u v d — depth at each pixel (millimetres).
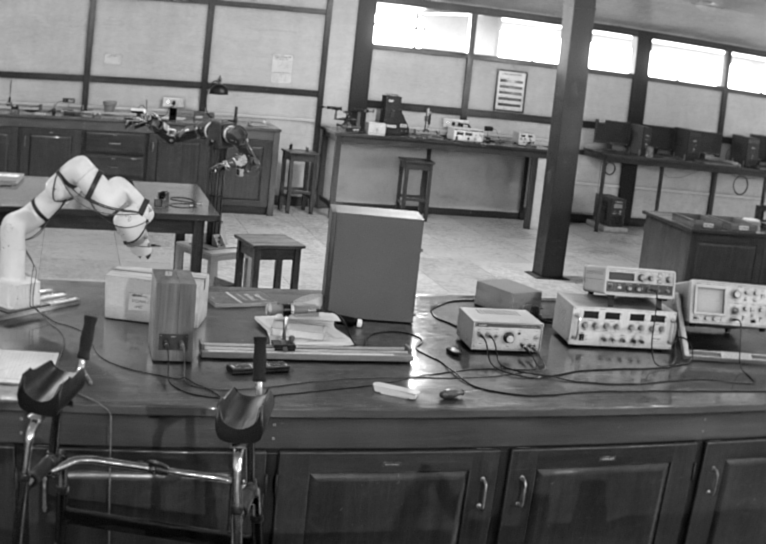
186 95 10879
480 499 2924
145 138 10164
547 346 3528
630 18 11490
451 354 3332
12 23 10245
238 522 2045
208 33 10768
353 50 11210
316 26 11064
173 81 10790
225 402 2143
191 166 10332
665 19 11384
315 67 11160
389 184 11608
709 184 12697
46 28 10349
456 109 11635
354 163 11456
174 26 10686
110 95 10675
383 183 11588
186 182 10354
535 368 3256
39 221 3321
